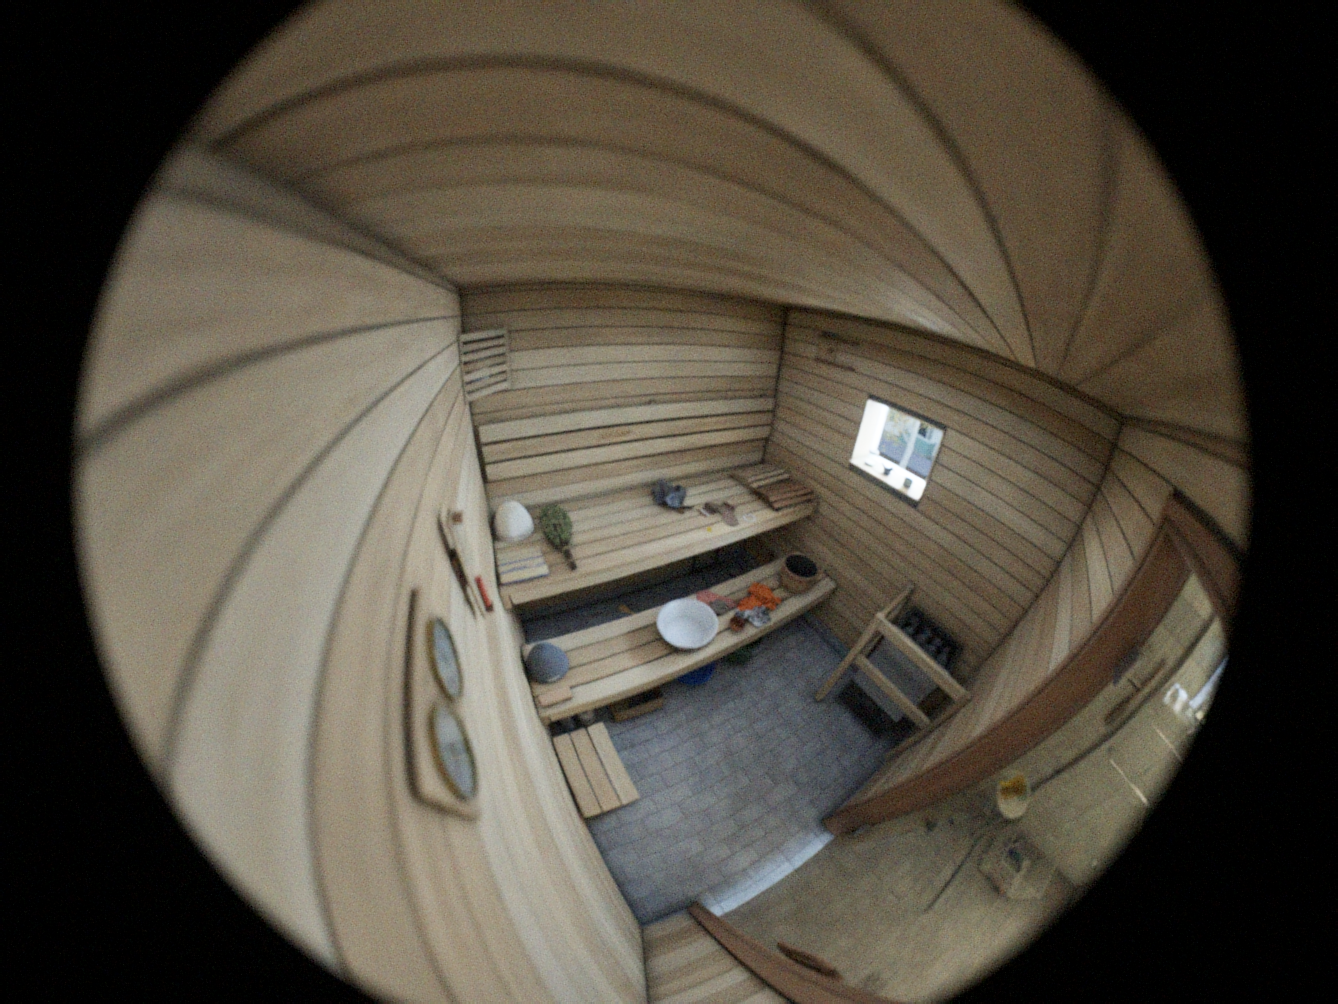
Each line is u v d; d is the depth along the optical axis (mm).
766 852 890
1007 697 502
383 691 186
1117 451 412
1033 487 840
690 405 1944
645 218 365
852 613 1892
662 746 1471
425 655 281
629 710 1549
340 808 63
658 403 1891
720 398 2076
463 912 73
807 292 995
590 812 950
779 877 749
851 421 1750
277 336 109
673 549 1603
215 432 60
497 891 136
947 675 951
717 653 1570
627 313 1566
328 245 149
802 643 2117
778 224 323
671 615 1716
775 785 1235
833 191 191
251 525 87
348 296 211
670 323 1694
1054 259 100
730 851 918
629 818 1084
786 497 1966
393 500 343
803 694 1748
